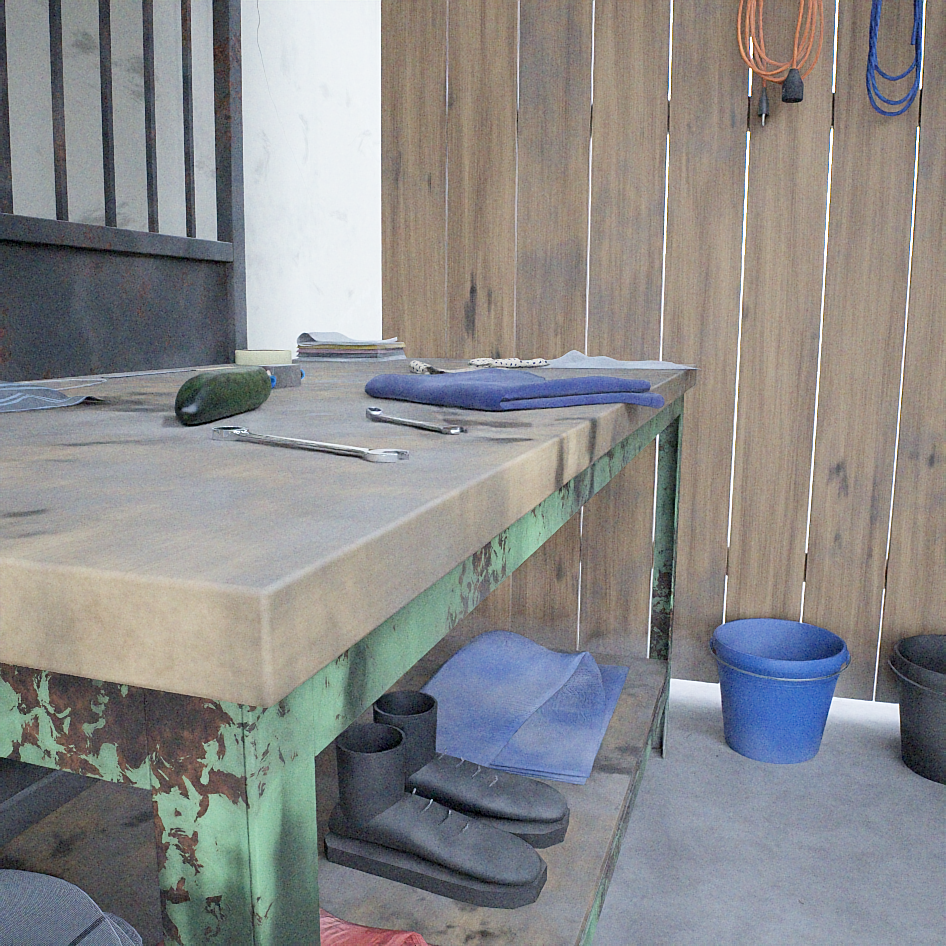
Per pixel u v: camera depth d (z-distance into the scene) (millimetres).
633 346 2091
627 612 2193
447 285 2206
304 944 362
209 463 525
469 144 2135
